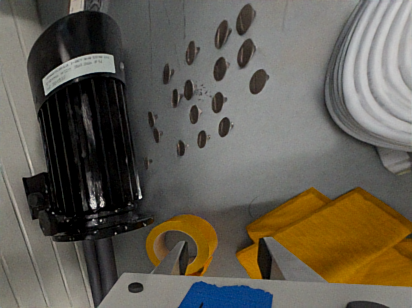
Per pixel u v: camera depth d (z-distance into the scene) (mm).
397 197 177
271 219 241
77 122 258
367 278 201
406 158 161
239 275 290
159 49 259
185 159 285
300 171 212
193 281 74
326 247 216
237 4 200
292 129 205
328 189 203
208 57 229
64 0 324
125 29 278
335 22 167
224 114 238
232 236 278
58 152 273
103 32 226
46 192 327
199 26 225
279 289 59
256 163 234
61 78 235
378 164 178
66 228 297
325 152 196
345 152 188
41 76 250
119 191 266
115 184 269
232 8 204
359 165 185
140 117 307
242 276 288
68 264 465
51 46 230
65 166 282
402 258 184
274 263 97
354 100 147
